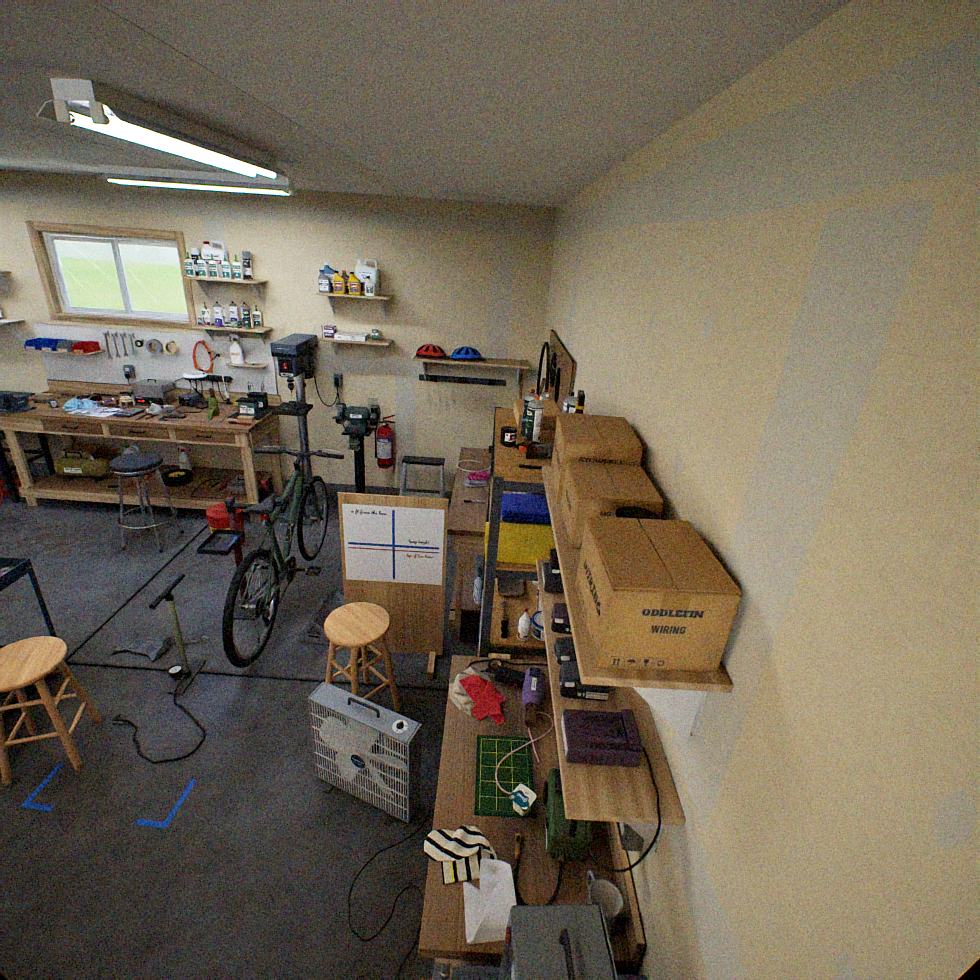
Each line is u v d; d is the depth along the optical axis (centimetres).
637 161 174.2
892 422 56.8
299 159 249.6
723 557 94.3
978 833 43.7
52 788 235.9
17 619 333.6
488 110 136.9
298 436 499.0
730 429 95.0
